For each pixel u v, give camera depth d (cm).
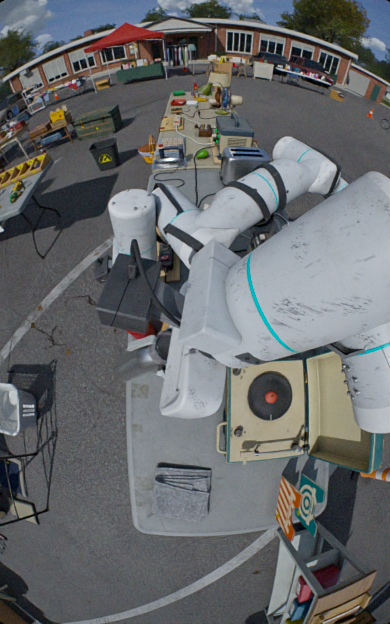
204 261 18.4
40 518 94.6
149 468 60.7
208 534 50.1
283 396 59.1
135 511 53.9
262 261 14.2
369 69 1896.3
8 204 117.8
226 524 51.7
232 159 89.5
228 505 54.9
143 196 38.7
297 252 11.7
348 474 108.6
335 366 54.5
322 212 10.7
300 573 51.1
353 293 9.6
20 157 308.8
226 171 97.0
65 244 189.2
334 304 10.6
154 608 59.5
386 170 262.9
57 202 217.3
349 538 81.7
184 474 58.6
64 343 152.6
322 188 41.0
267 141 259.9
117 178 225.4
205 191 105.4
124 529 99.7
